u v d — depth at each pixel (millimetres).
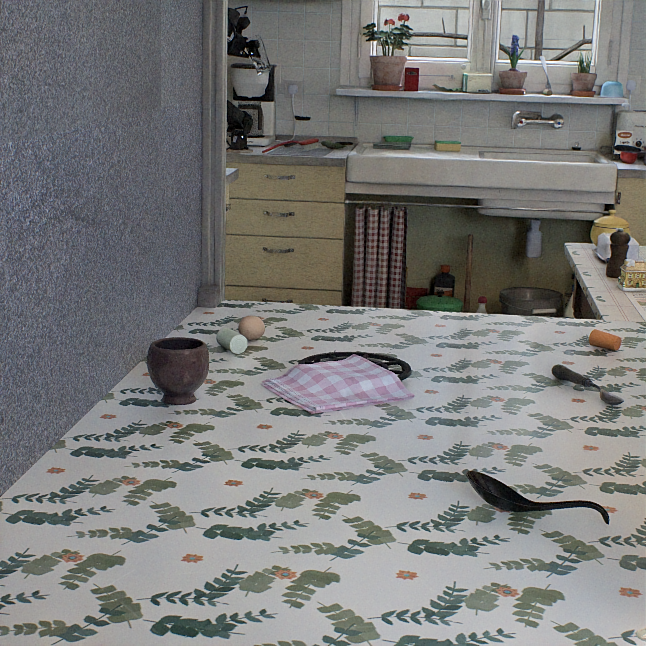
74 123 1608
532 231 4921
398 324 2310
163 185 2091
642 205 4556
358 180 4626
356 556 1286
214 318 2316
